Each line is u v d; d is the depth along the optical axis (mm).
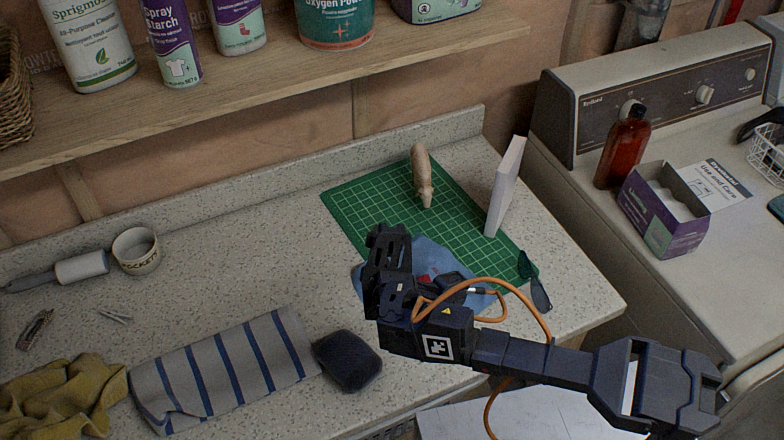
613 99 1270
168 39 815
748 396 1181
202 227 1291
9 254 1129
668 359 598
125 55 879
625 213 1217
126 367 1020
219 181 1261
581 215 1317
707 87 1352
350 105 1283
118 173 1149
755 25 1433
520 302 1152
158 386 1014
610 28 1478
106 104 862
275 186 1323
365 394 1023
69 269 1154
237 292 1172
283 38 979
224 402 1001
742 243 1165
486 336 662
